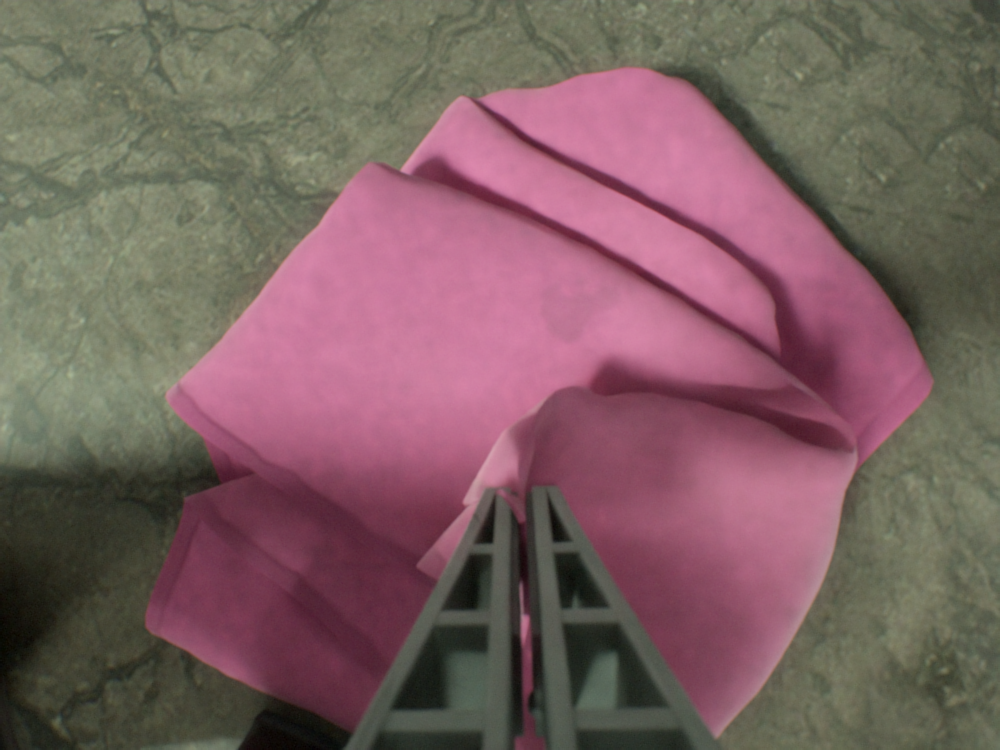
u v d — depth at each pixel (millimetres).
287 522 139
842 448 116
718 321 133
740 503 119
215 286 159
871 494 141
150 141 165
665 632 122
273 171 161
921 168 148
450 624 65
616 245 138
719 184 138
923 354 143
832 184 149
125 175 165
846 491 141
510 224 132
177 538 150
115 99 167
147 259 161
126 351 159
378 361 135
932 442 141
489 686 56
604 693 67
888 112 150
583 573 76
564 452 127
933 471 140
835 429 120
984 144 147
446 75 160
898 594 138
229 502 141
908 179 148
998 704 134
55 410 159
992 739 133
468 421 134
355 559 139
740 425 123
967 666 135
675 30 157
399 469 136
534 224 135
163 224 162
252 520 140
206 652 141
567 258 132
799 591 118
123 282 161
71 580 154
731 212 138
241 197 161
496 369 132
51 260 164
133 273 161
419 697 61
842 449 116
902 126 149
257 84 164
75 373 160
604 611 66
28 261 164
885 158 149
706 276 133
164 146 165
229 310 158
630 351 131
